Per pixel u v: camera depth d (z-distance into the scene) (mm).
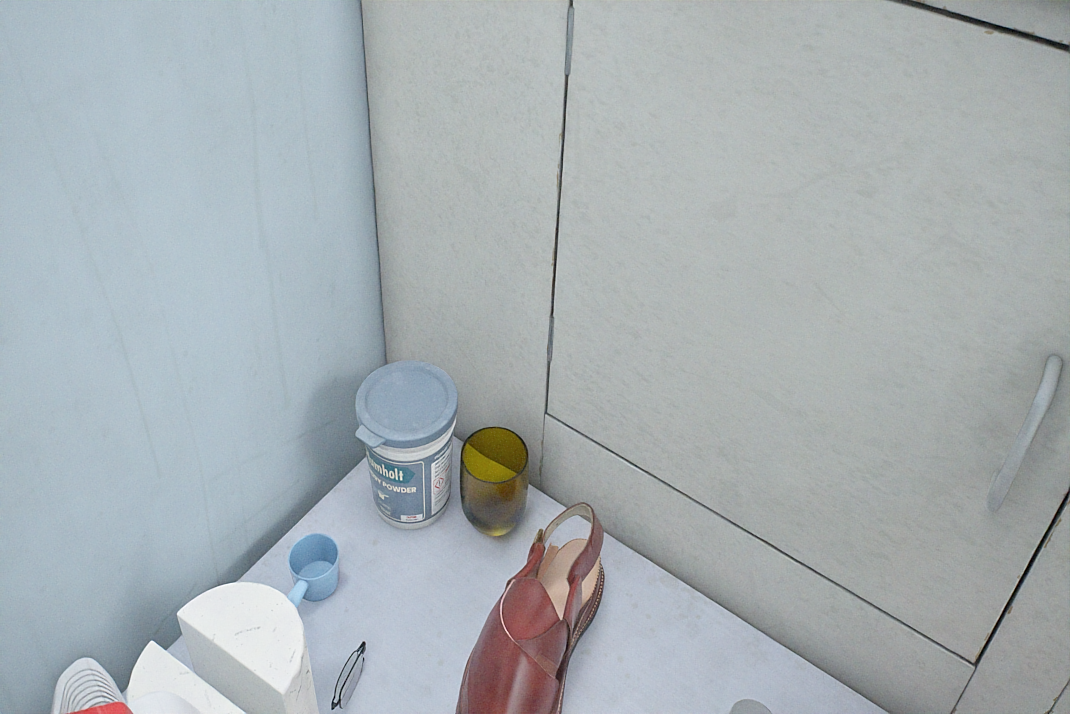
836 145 634
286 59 794
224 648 713
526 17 742
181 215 752
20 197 624
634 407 875
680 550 930
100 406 746
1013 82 549
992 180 582
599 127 749
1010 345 624
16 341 659
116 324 732
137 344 758
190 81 714
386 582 919
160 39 678
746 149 677
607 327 848
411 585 918
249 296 855
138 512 825
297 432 994
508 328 933
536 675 770
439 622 889
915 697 827
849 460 750
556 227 831
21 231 633
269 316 889
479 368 993
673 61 680
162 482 838
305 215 885
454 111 839
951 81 570
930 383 674
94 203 676
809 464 777
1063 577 681
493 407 1010
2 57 581
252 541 990
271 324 896
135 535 831
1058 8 518
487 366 983
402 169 920
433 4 796
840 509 780
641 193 753
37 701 795
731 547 882
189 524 891
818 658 880
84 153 655
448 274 952
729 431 815
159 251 745
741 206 702
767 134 661
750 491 833
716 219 721
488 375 989
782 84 637
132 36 657
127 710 474
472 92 815
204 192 765
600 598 912
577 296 853
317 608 891
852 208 648
